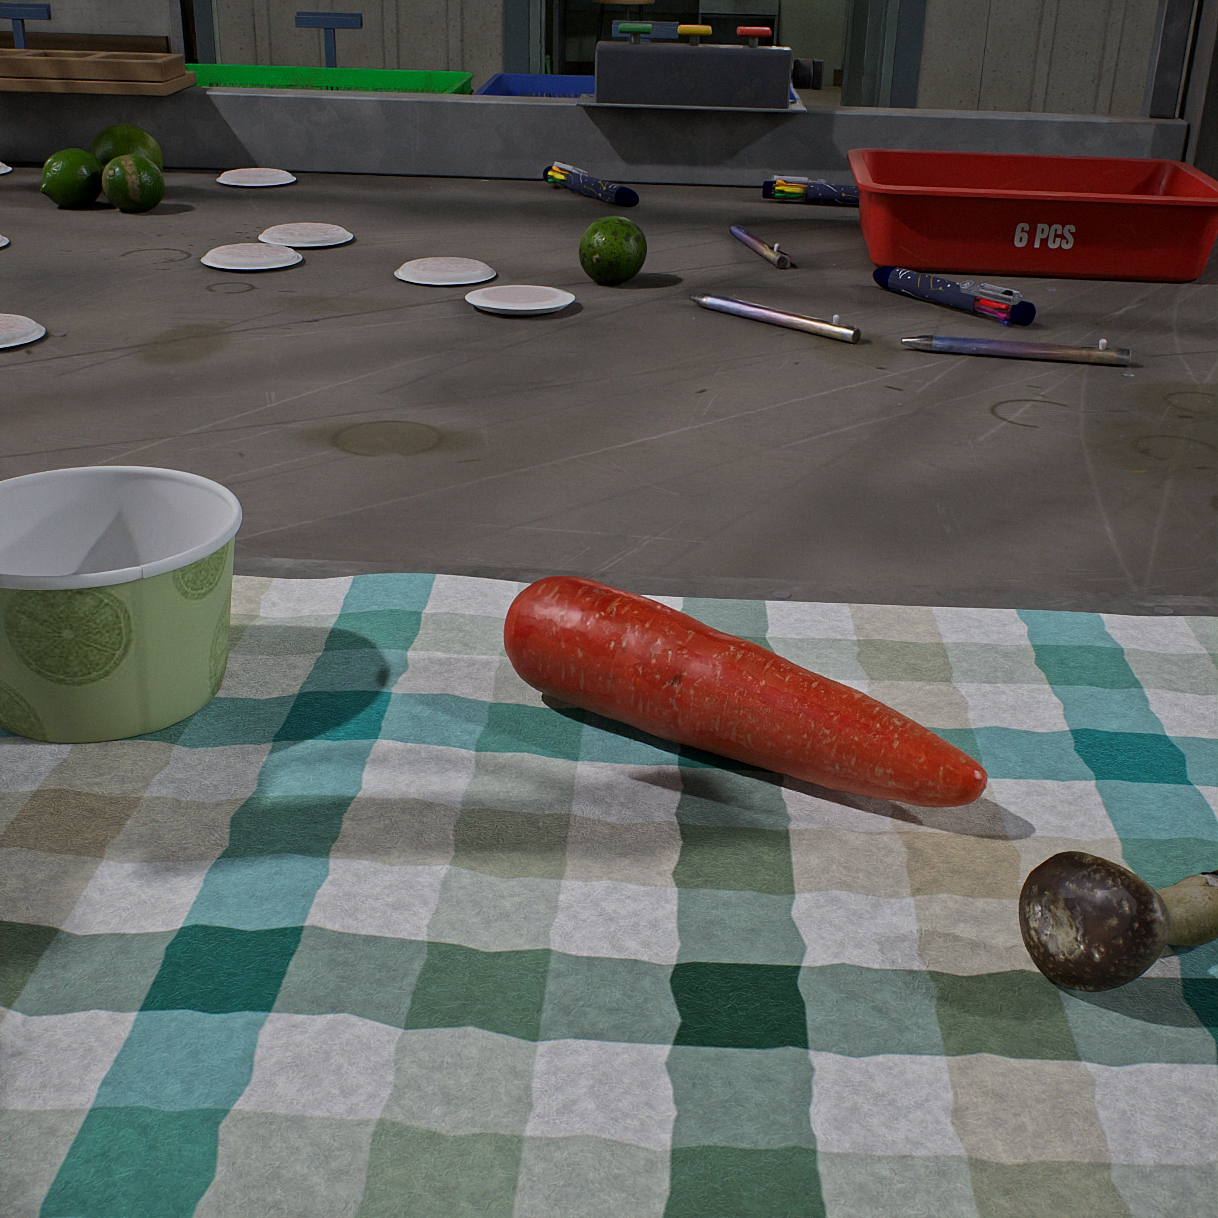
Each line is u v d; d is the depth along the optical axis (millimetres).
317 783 445
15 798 439
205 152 1425
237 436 746
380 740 467
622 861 420
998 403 825
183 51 6288
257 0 4492
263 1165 313
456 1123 328
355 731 472
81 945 381
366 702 488
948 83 4502
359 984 366
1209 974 380
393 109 1401
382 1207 306
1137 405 828
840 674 524
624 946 386
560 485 696
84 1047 347
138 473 518
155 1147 317
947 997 371
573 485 696
